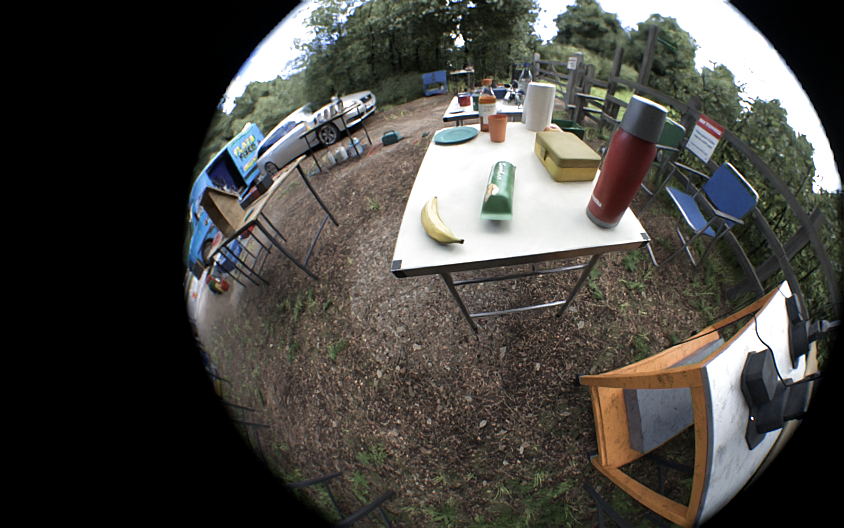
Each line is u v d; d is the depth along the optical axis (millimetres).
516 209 445
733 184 729
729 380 153
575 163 470
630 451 413
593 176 520
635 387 364
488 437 625
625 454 408
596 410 555
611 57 7980
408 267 346
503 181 400
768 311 213
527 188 494
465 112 953
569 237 402
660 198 1700
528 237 398
